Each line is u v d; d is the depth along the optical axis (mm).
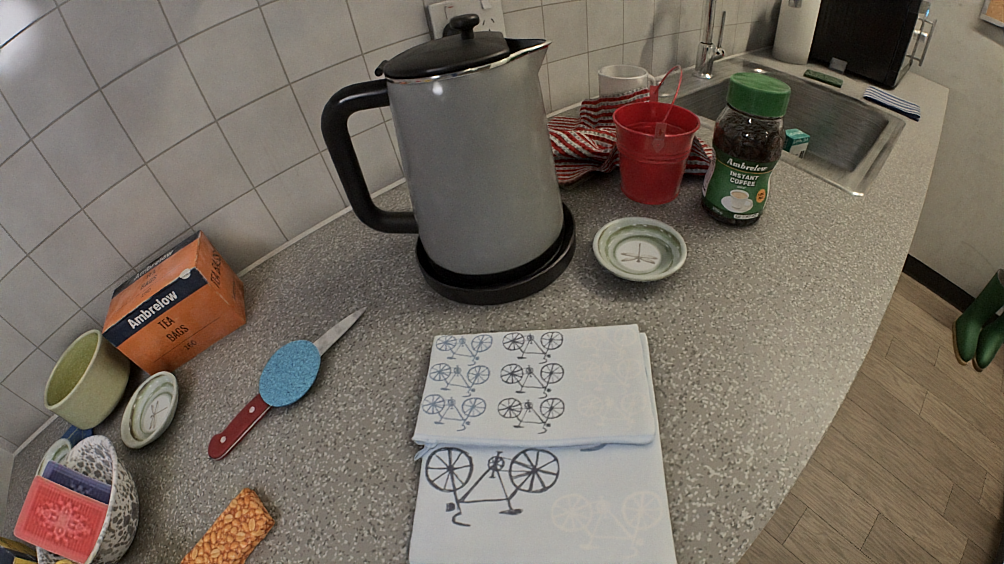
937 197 1208
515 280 370
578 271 392
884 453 982
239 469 261
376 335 355
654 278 347
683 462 256
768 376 294
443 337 327
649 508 228
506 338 321
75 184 231
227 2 262
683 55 804
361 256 438
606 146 549
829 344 307
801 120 850
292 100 376
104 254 287
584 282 381
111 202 272
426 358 334
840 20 809
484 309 367
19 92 143
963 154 1028
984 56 776
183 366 340
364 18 375
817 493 948
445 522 230
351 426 291
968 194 1081
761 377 294
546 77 610
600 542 214
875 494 903
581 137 504
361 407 303
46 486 155
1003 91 778
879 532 824
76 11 153
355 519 239
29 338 233
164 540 209
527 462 262
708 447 261
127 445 246
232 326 367
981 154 963
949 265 1283
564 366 302
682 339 327
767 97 307
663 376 305
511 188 304
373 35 396
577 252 411
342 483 258
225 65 299
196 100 296
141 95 248
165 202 323
